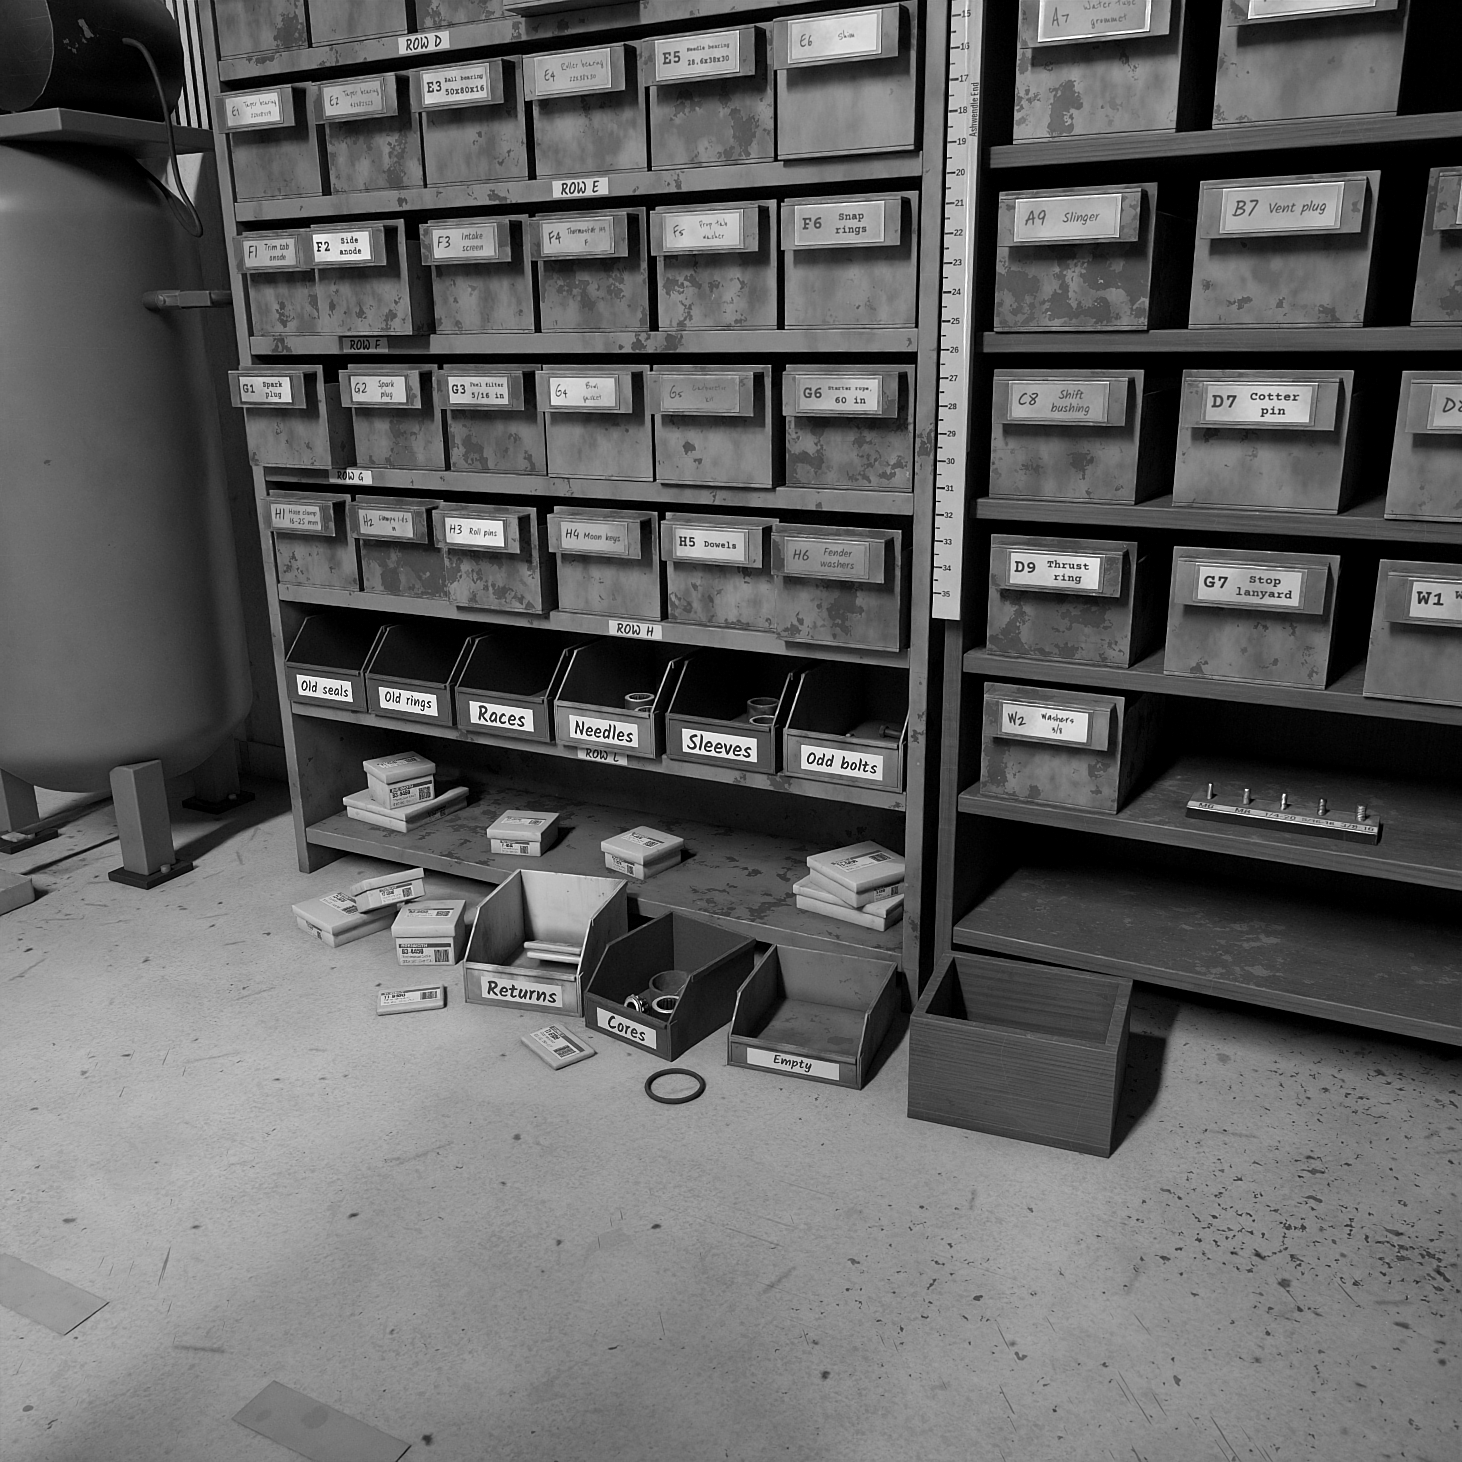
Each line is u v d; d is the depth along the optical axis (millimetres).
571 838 1810
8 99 1610
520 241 1451
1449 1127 1257
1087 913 1442
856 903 1511
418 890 1650
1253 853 1246
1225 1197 1162
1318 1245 1100
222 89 1592
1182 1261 1084
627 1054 1405
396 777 1833
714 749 1500
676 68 1289
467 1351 1001
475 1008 1504
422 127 1488
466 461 1574
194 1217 1157
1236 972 1307
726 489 1414
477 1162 1227
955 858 1393
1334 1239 1107
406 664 1775
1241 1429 920
